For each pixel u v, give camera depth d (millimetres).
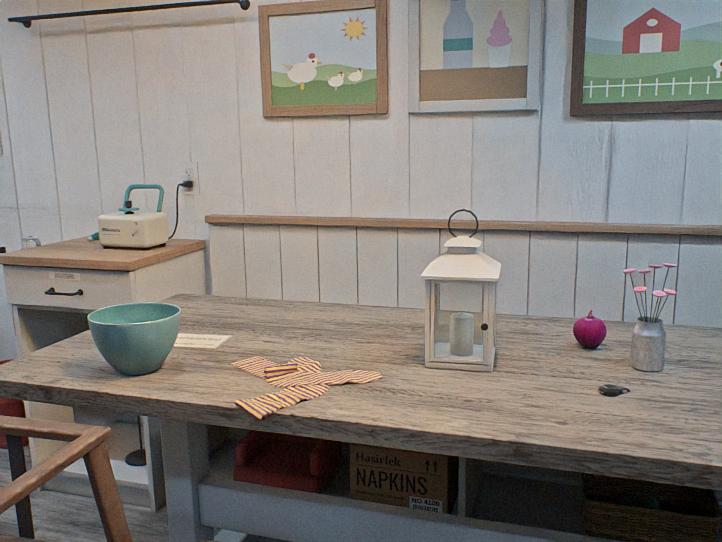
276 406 1169
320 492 2125
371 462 1993
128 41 2382
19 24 2508
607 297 2003
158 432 2209
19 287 2177
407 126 2137
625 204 1983
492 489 2156
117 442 2510
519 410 1150
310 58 2181
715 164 1891
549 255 2031
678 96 1877
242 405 1168
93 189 2551
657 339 1307
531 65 1969
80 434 1159
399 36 2089
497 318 1726
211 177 2387
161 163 2438
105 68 2432
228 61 2281
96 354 1491
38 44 2500
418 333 1607
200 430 1697
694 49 1843
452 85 2060
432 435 1077
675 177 1928
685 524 1778
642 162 1947
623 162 1963
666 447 1006
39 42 2497
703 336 1546
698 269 1911
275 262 2319
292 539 1637
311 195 2283
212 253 2389
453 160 2113
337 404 1189
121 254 2138
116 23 2383
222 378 1327
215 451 2450
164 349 1346
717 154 1884
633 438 1038
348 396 1225
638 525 1820
